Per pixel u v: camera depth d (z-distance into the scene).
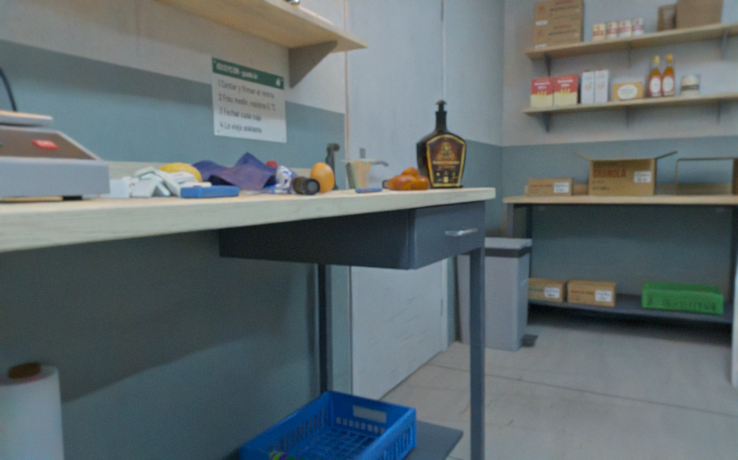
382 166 2.261
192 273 1.358
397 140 2.380
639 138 3.486
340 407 1.633
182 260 1.329
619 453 1.844
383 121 2.255
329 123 1.886
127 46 1.178
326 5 1.850
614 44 3.338
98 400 1.144
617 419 2.107
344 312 2.018
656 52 3.398
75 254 1.089
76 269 1.092
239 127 1.486
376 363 2.271
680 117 3.366
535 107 3.535
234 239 1.323
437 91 2.776
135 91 1.199
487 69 3.520
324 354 1.820
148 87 1.228
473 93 3.286
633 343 3.083
